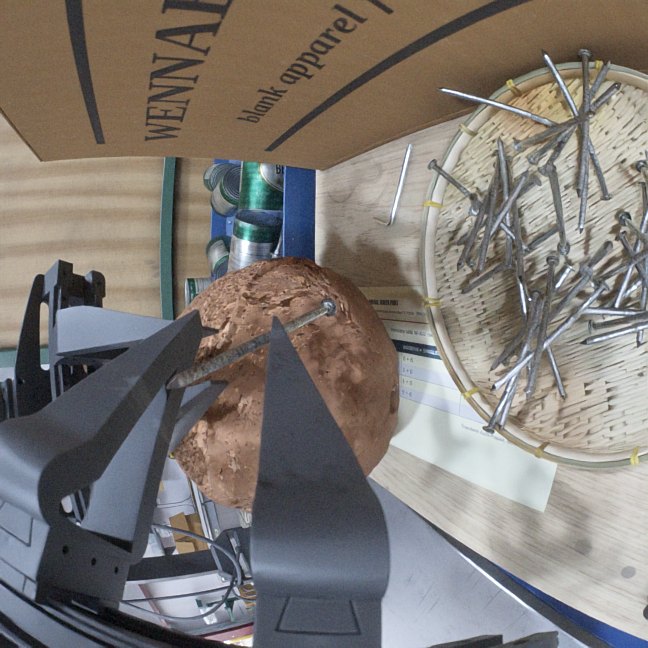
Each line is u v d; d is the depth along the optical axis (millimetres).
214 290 197
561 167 140
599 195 124
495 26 91
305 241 404
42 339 619
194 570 387
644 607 70
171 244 749
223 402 161
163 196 718
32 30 58
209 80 149
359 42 121
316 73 152
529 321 152
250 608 3500
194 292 663
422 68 139
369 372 186
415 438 260
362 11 97
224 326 170
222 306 176
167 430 87
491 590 209
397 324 274
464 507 214
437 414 239
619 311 109
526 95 131
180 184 756
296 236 397
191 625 3174
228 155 289
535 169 155
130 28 87
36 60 79
